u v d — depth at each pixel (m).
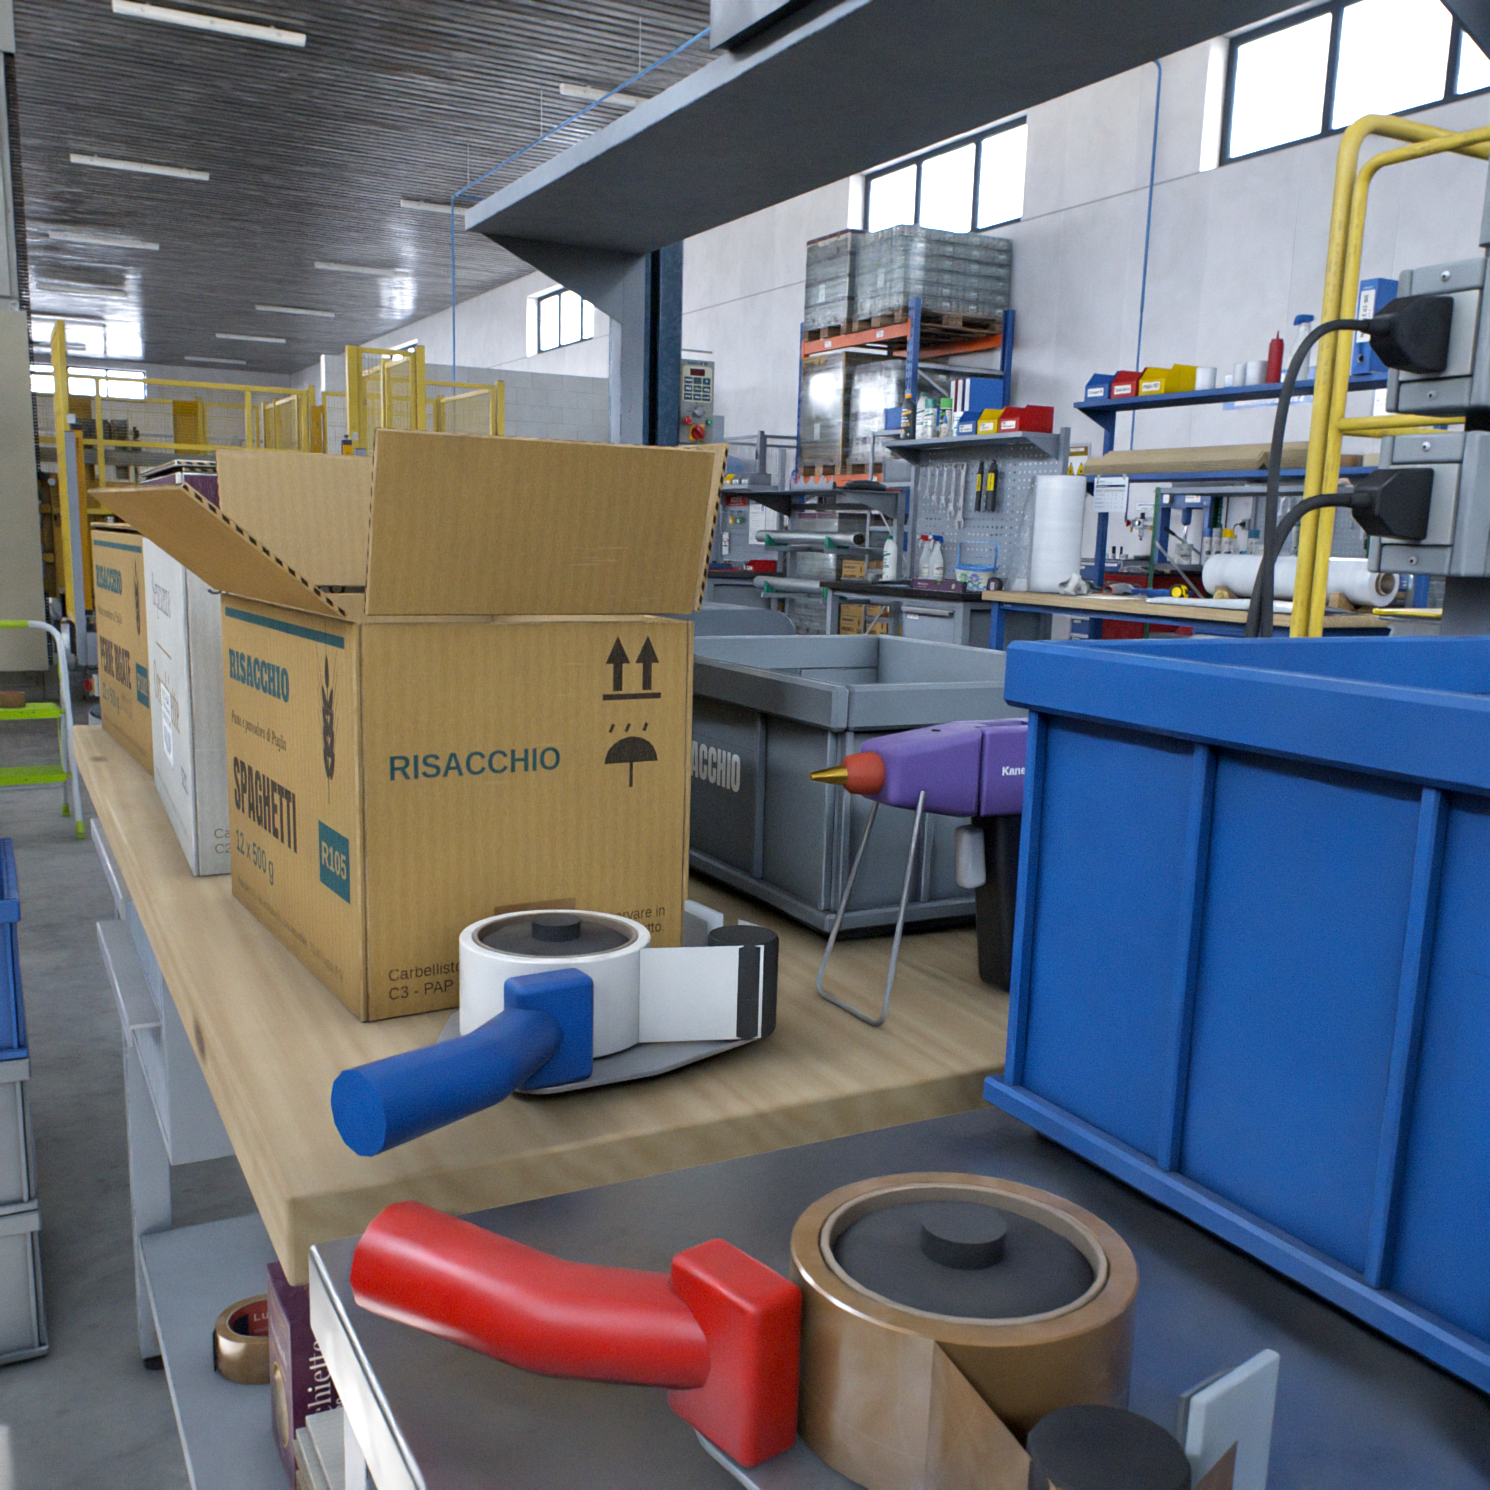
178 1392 1.511
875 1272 0.390
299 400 11.148
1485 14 0.811
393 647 0.722
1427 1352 0.442
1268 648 0.656
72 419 7.046
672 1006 0.694
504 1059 0.584
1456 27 9.309
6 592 7.907
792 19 1.099
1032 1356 0.358
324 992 0.796
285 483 0.979
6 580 7.897
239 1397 1.506
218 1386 1.524
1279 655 0.660
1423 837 0.436
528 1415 0.423
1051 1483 0.305
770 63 1.144
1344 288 2.382
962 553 7.347
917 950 0.912
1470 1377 0.429
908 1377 0.362
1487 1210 0.432
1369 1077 0.467
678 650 0.811
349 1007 0.765
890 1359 0.364
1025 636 6.764
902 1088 0.691
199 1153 1.397
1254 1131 0.512
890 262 12.647
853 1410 0.373
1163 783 0.541
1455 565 0.815
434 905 0.759
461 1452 0.405
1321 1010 0.482
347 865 0.748
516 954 0.666
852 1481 0.379
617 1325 0.391
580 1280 0.401
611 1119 0.637
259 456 0.970
